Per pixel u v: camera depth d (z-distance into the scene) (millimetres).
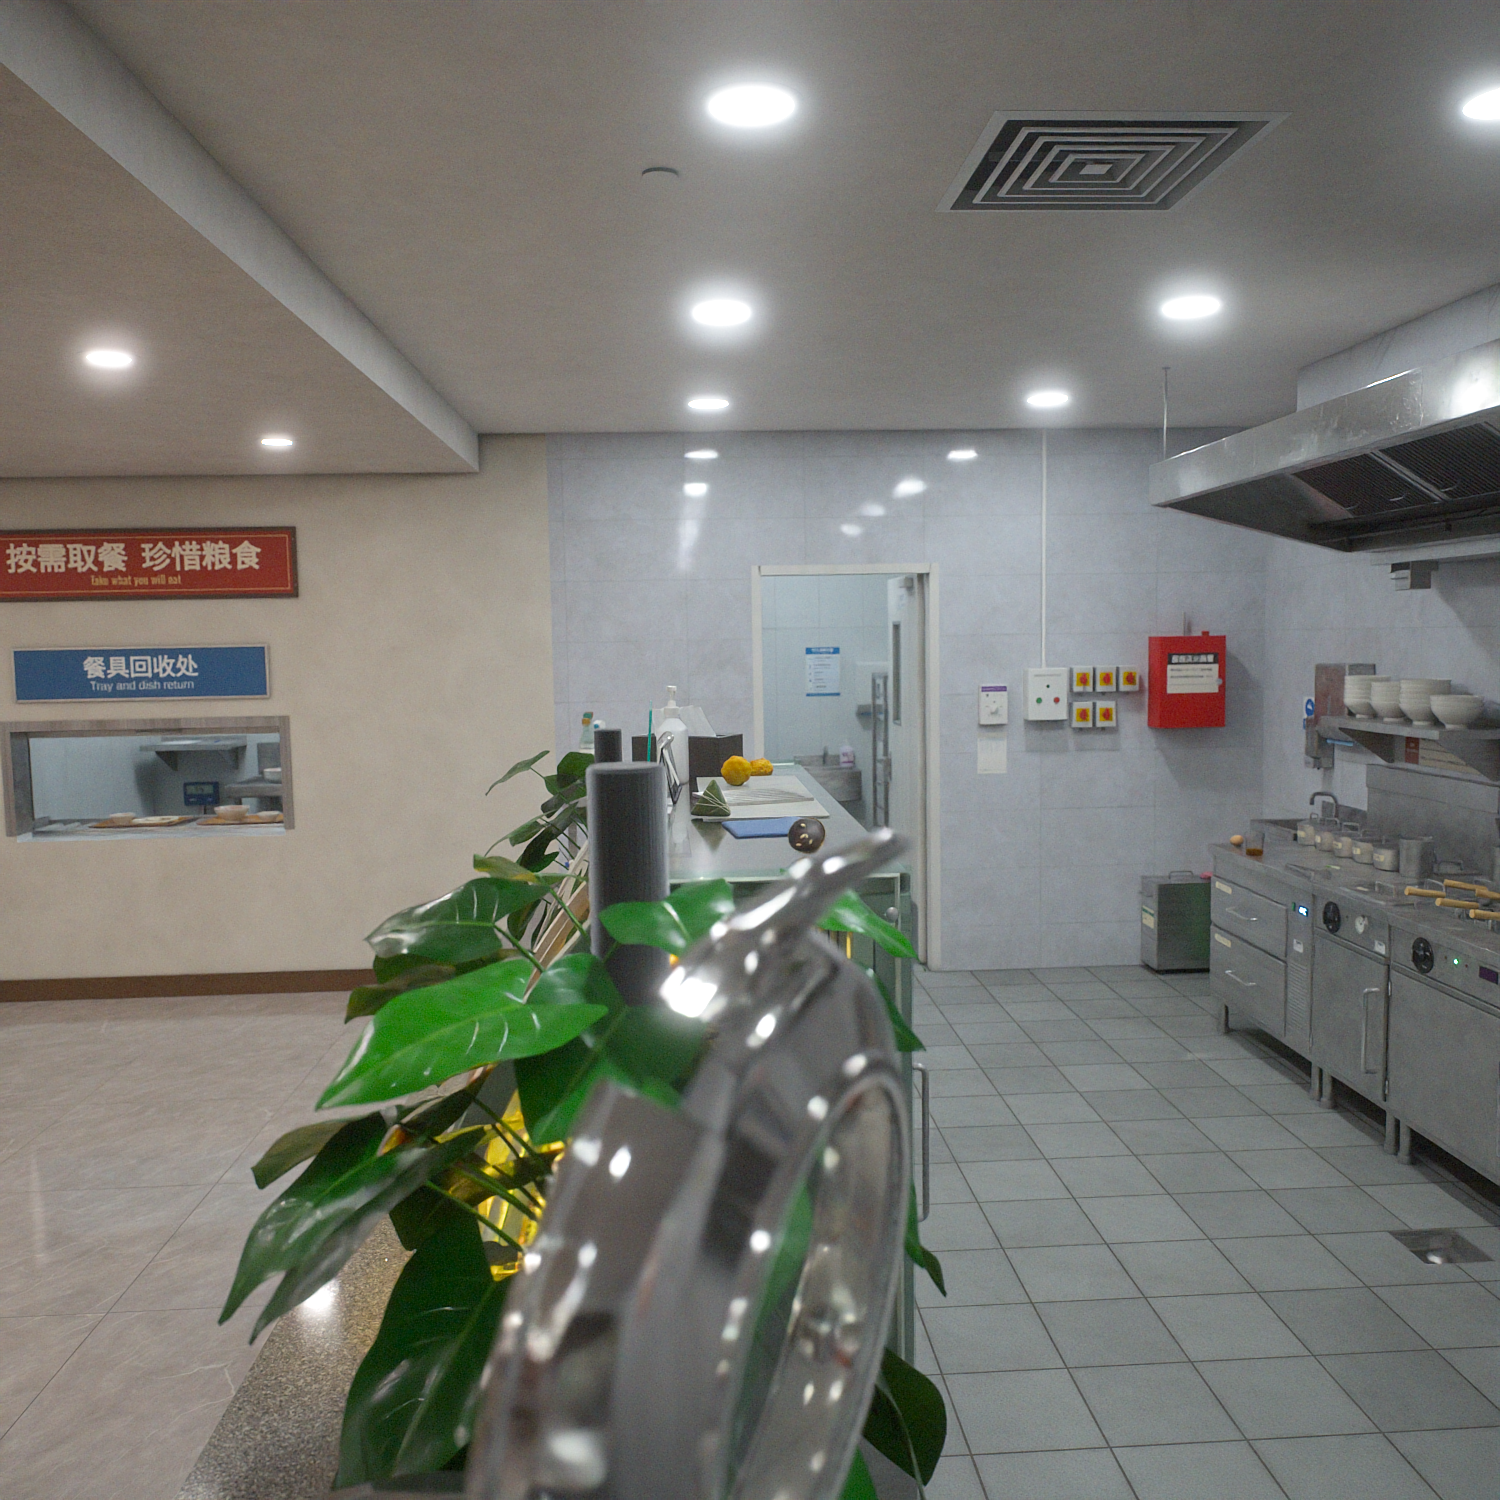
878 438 6394
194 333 3421
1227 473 4358
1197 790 6642
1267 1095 4791
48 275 2869
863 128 2589
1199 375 5161
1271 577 6508
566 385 5135
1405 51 2286
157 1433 2848
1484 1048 3663
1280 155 2778
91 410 4495
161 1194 4095
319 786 6381
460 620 6351
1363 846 4980
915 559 6456
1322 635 6009
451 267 3495
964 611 6493
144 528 6211
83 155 2176
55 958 6377
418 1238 1405
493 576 6342
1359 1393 2917
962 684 6524
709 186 2905
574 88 2377
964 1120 4598
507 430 6199
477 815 6438
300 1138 1248
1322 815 6015
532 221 3125
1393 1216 3790
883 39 2204
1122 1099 4776
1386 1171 4104
